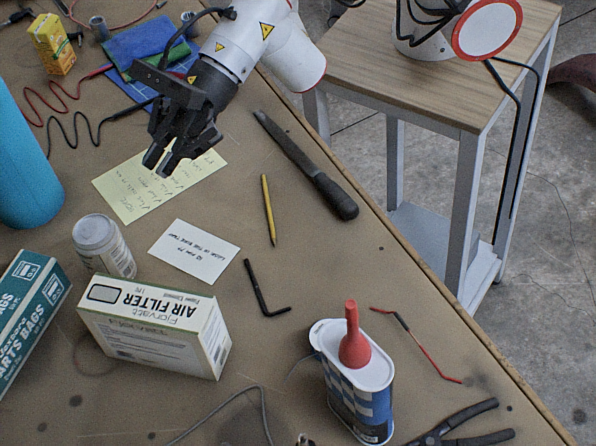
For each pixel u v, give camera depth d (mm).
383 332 1005
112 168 1246
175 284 1086
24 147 1082
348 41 1345
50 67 1402
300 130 1261
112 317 907
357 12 1396
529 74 1465
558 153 2357
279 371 983
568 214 2204
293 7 1165
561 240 2149
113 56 1397
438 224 1915
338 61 1313
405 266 1069
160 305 911
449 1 1027
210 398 968
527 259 2119
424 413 929
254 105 1311
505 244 1909
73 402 983
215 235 1136
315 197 1165
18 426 969
